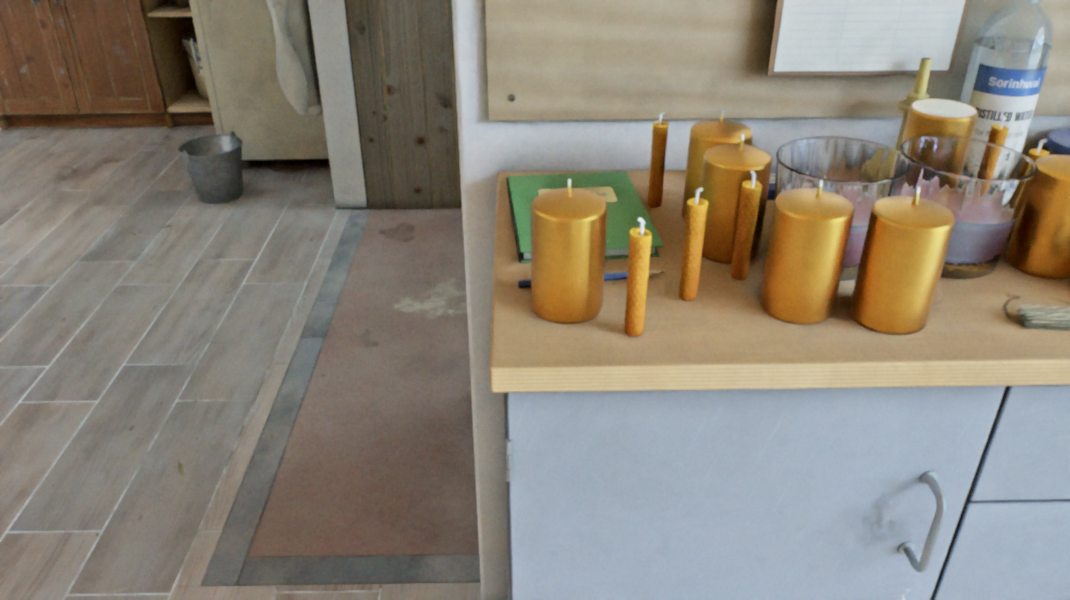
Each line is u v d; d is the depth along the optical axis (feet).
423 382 7.049
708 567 2.855
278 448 6.331
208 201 10.282
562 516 2.723
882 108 3.458
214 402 6.828
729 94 3.420
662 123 3.126
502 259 2.895
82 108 12.520
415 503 5.819
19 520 5.700
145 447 6.349
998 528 2.784
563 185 3.342
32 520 5.699
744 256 2.704
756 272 2.802
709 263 2.859
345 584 5.213
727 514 2.729
